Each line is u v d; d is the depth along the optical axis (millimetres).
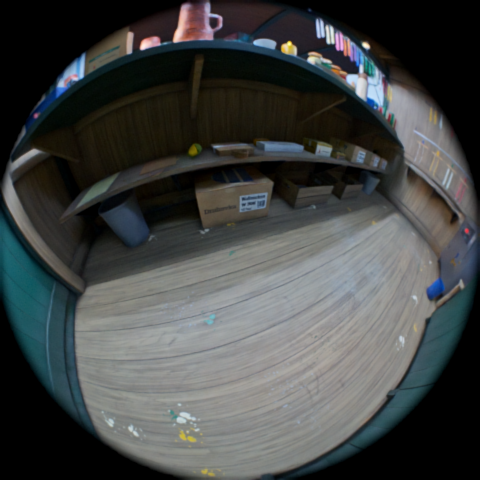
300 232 815
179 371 347
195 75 270
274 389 308
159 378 312
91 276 566
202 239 775
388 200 1319
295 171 1079
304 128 867
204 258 690
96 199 409
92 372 217
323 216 932
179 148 739
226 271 643
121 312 468
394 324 364
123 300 509
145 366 333
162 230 826
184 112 580
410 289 463
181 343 423
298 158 651
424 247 704
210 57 207
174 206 1001
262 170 991
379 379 203
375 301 482
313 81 339
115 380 244
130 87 261
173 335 441
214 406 262
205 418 221
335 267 643
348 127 903
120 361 316
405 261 620
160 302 528
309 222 880
